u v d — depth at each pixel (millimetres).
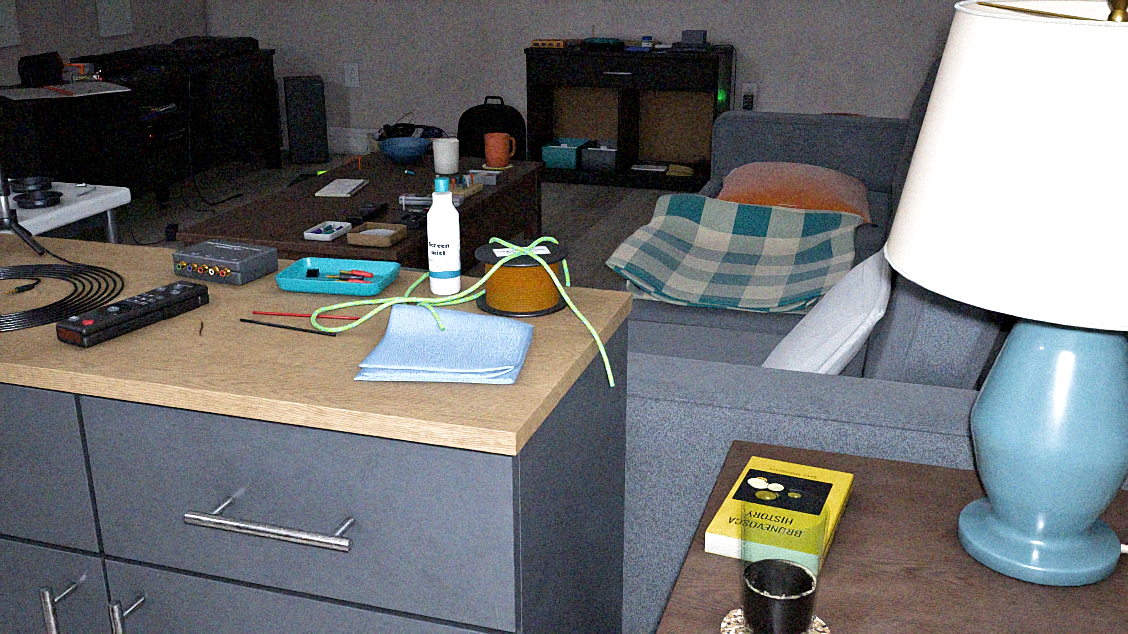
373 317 1222
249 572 1090
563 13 5422
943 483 1220
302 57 5915
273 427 1024
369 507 1020
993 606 998
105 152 4249
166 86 4964
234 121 5191
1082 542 1050
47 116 3896
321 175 3392
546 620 1111
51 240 1524
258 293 1302
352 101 5909
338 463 1014
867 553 1084
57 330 1143
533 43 5150
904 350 1471
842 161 3324
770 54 5192
